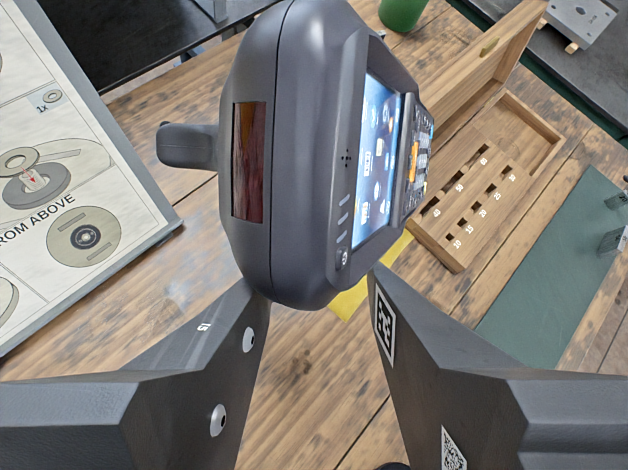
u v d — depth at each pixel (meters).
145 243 0.439
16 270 0.362
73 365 0.392
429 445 0.079
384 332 0.103
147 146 0.502
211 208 0.488
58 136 0.347
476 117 0.610
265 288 0.089
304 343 0.448
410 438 0.090
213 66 0.574
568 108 0.708
